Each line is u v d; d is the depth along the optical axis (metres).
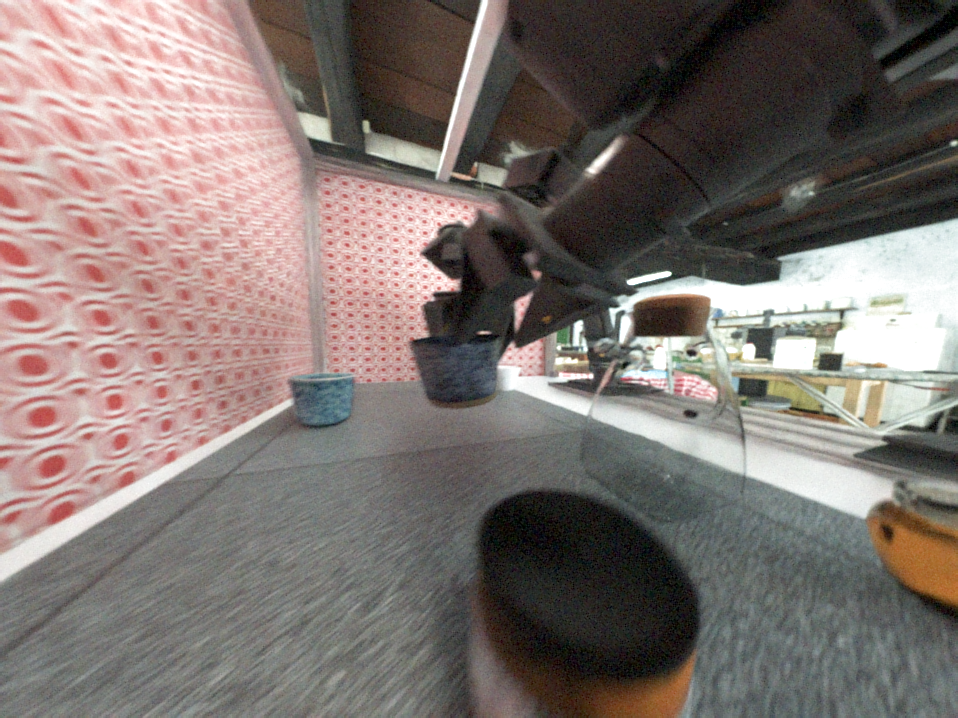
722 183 0.103
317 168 0.717
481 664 0.074
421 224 0.825
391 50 1.154
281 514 0.183
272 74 0.467
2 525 0.150
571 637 0.056
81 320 0.190
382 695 0.089
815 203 2.108
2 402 0.151
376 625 0.111
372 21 1.051
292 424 0.385
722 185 0.104
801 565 0.144
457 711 0.086
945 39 0.110
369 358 0.820
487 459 0.274
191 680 0.093
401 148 1.664
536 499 0.105
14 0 0.160
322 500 0.200
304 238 0.695
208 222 0.327
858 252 2.866
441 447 0.305
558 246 0.132
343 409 0.386
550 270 0.134
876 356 2.442
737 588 0.130
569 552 0.078
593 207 0.121
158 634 0.107
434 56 1.177
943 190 1.953
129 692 0.089
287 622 0.112
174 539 0.159
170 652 0.101
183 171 0.289
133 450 0.226
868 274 2.810
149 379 0.242
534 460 0.273
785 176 1.788
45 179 0.172
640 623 0.059
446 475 0.240
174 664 0.097
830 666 0.099
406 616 0.115
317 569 0.139
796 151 0.097
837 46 0.073
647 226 0.120
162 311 0.258
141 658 0.099
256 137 0.452
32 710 0.085
